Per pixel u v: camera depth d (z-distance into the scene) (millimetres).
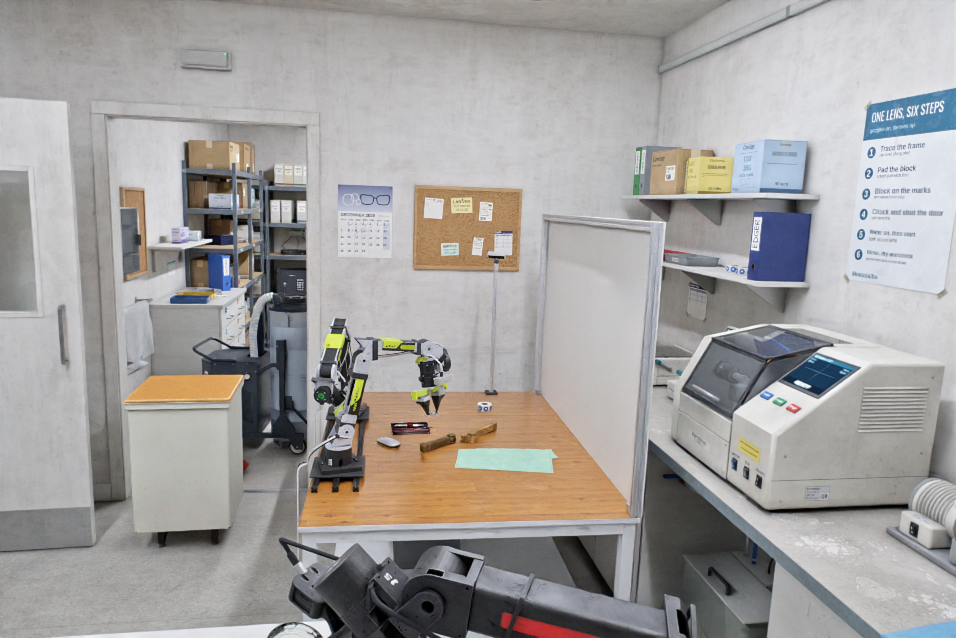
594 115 3920
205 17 3518
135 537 3445
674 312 3748
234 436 3408
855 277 2361
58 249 3086
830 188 2495
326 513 2141
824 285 2523
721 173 3111
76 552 3282
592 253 2736
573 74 3862
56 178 3037
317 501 2224
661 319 3912
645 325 2091
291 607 2904
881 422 1887
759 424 1923
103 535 3454
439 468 2538
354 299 3880
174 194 5602
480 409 3258
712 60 3359
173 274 5589
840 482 1901
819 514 1901
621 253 2400
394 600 683
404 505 2218
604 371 2567
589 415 2747
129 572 3126
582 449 2794
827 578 1565
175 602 2909
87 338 3690
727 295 3200
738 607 2163
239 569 3185
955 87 1968
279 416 4578
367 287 3880
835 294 2463
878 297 2256
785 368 2061
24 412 3171
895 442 1907
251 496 3965
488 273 3977
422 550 2793
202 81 3566
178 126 5702
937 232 2024
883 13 2246
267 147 7808
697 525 2690
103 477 3826
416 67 3722
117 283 3698
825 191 2522
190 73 3551
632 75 3915
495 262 3450
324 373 2683
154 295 5098
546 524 2150
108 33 3461
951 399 1972
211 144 5889
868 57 2311
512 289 4016
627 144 3978
